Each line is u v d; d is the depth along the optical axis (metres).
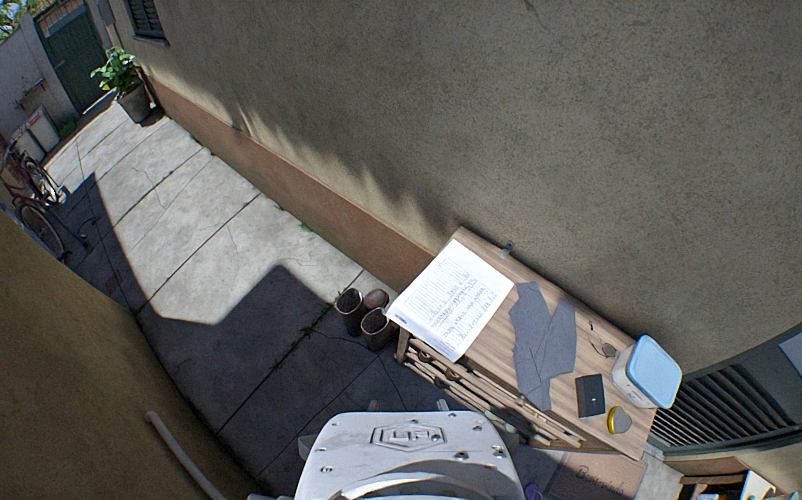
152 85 2.191
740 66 0.189
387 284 1.611
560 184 0.579
